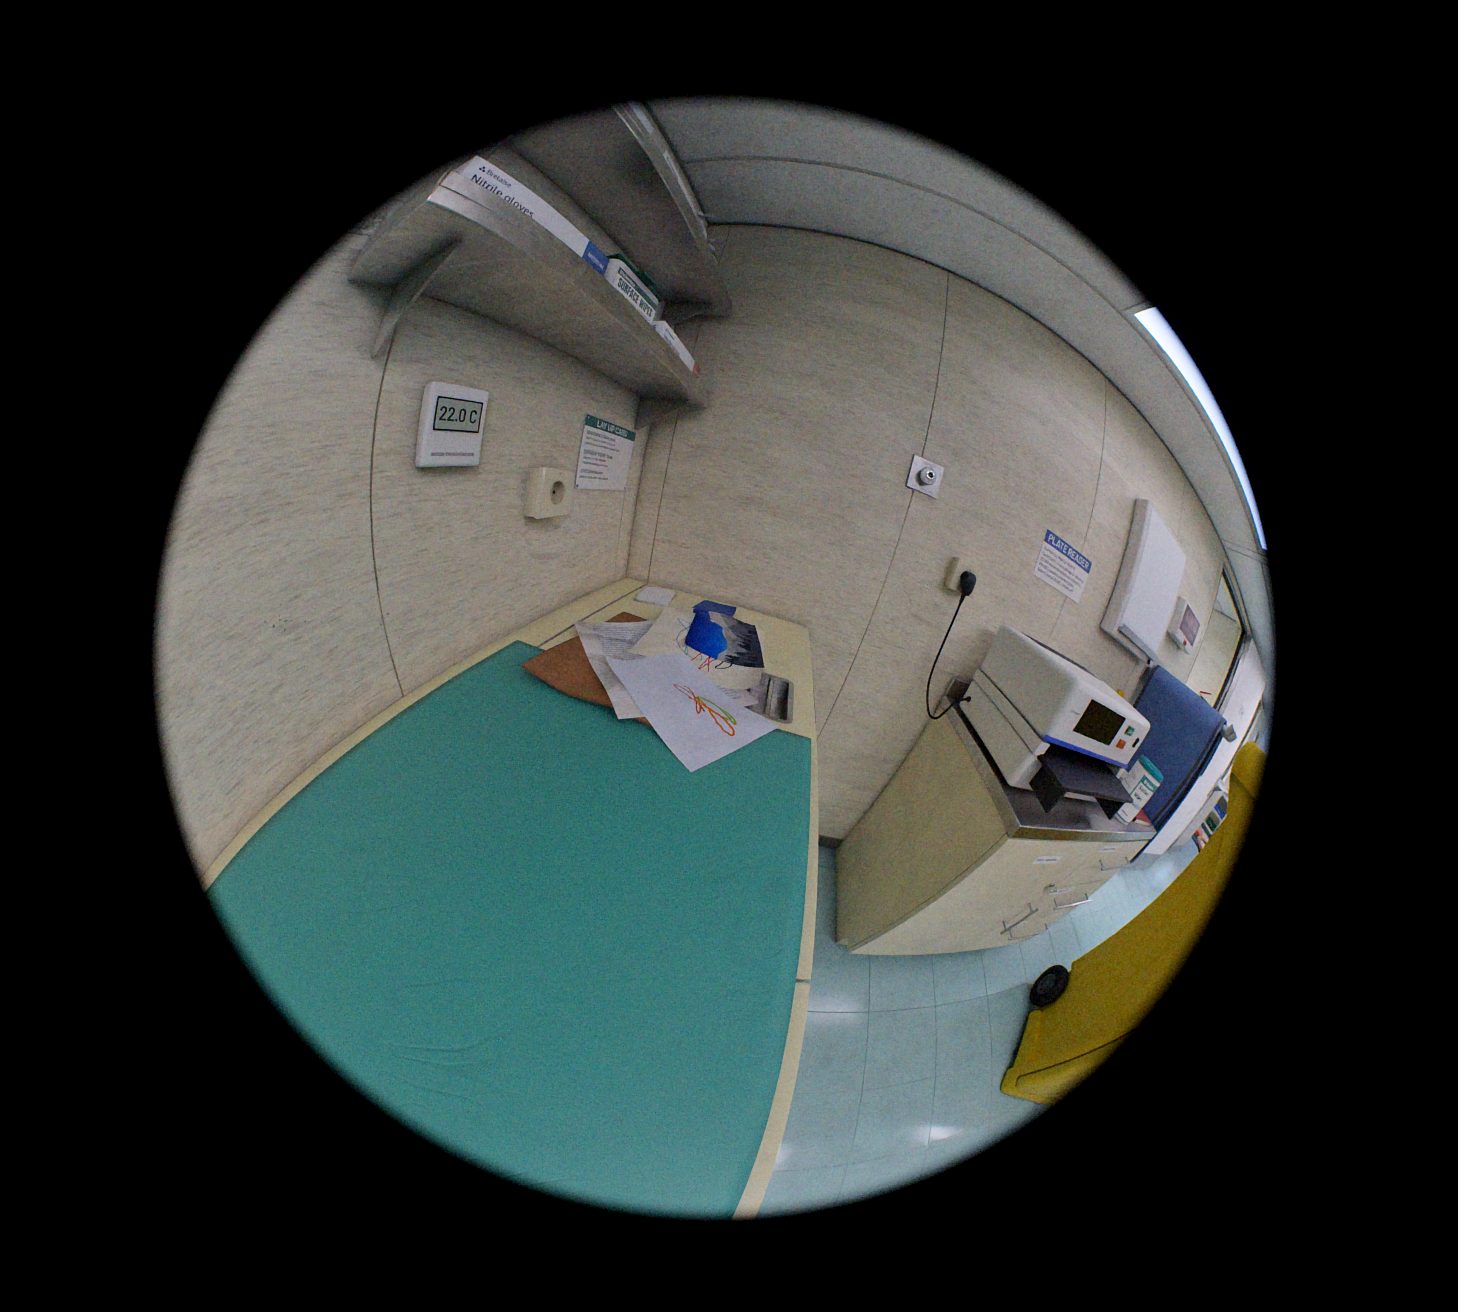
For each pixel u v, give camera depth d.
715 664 0.550
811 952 0.180
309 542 0.134
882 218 0.214
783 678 0.562
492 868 0.177
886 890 0.720
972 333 0.386
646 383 0.502
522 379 0.306
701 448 0.712
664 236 0.239
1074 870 0.403
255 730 0.091
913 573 0.718
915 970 0.683
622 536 0.802
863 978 0.684
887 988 0.637
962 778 0.621
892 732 0.913
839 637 0.836
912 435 0.577
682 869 0.224
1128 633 0.475
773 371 0.589
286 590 0.120
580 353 0.350
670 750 0.341
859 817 1.091
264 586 0.094
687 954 0.163
